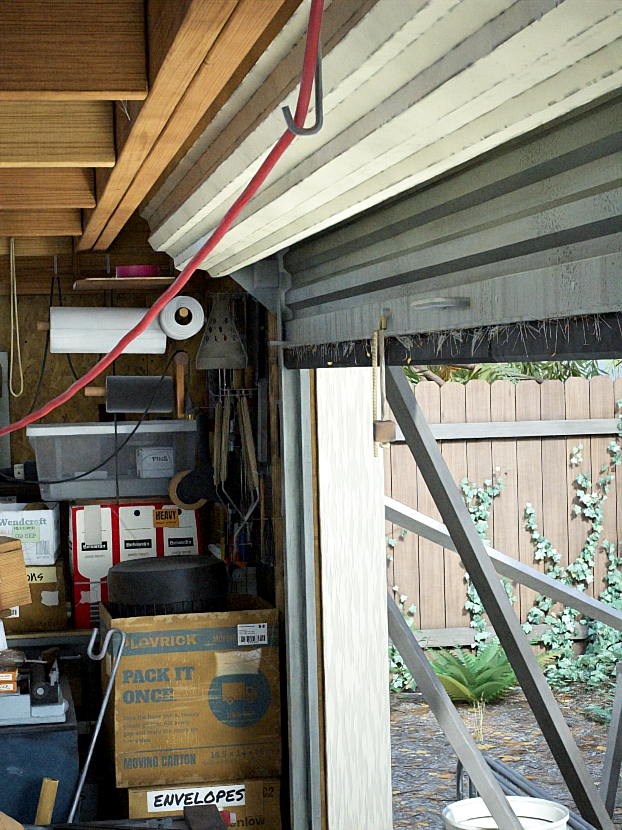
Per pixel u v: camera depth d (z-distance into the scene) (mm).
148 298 5915
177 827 3592
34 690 3948
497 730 8521
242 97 2162
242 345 4392
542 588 5869
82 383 1885
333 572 3860
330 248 3285
